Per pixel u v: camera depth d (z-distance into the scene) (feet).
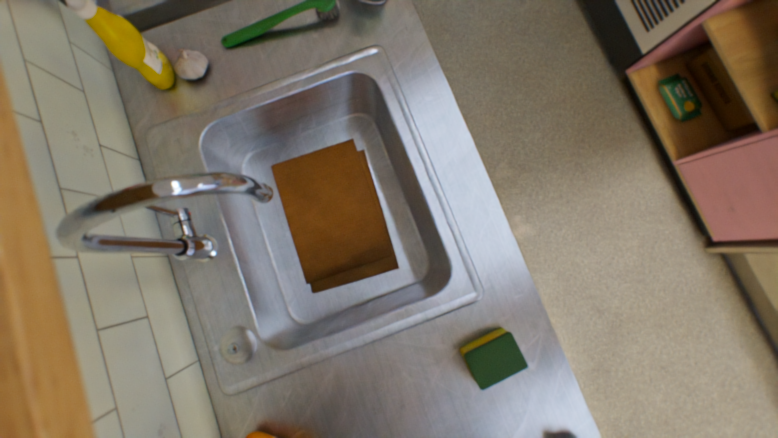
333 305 2.674
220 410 2.066
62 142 1.695
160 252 1.709
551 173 5.222
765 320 4.824
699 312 4.927
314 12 2.380
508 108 5.364
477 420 2.029
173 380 1.832
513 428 2.019
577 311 4.962
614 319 4.938
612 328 4.923
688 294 4.961
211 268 2.166
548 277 5.031
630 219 5.111
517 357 1.928
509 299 2.112
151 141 2.275
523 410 2.030
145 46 2.049
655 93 5.012
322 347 2.092
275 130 2.671
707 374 4.823
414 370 2.071
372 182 2.776
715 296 4.950
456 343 2.086
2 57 1.554
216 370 2.083
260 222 2.765
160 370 1.768
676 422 4.755
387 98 2.281
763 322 4.860
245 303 2.134
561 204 5.160
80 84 1.982
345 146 2.807
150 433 1.571
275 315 2.421
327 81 2.318
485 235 2.163
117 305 1.652
